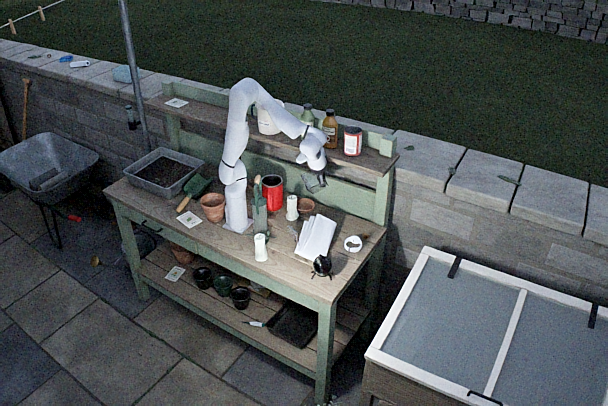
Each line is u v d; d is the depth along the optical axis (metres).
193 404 2.276
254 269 1.966
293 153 2.372
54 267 3.227
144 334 2.695
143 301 2.926
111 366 2.494
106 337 2.677
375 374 1.700
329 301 1.764
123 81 3.097
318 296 1.790
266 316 2.429
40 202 3.303
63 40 8.708
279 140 2.126
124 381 2.406
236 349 2.577
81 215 3.761
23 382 2.383
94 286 3.055
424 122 4.880
